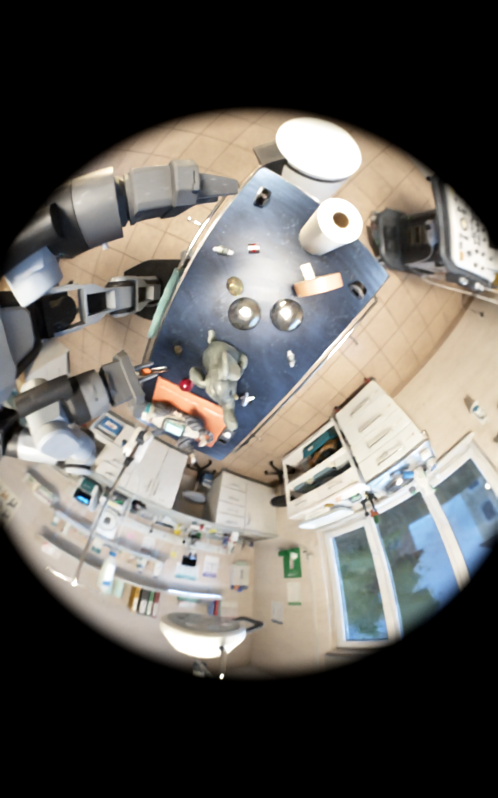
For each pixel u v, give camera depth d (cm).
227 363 48.1
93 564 82.6
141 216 10.7
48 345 114.7
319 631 63.6
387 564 80.2
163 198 9.1
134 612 62.0
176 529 167.9
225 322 59.0
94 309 47.9
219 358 54.0
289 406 175.1
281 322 53.1
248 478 252.5
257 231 41.2
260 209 36.6
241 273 49.4
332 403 172.0
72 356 141.7
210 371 51.8
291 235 41.4
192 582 132.1
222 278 50.3
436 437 98.2
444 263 36.2
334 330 59.1
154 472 168.2
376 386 132.5
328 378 155.8
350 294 51.0
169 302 57.5
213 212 39.5
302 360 66.6
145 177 6.5
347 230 26.1
